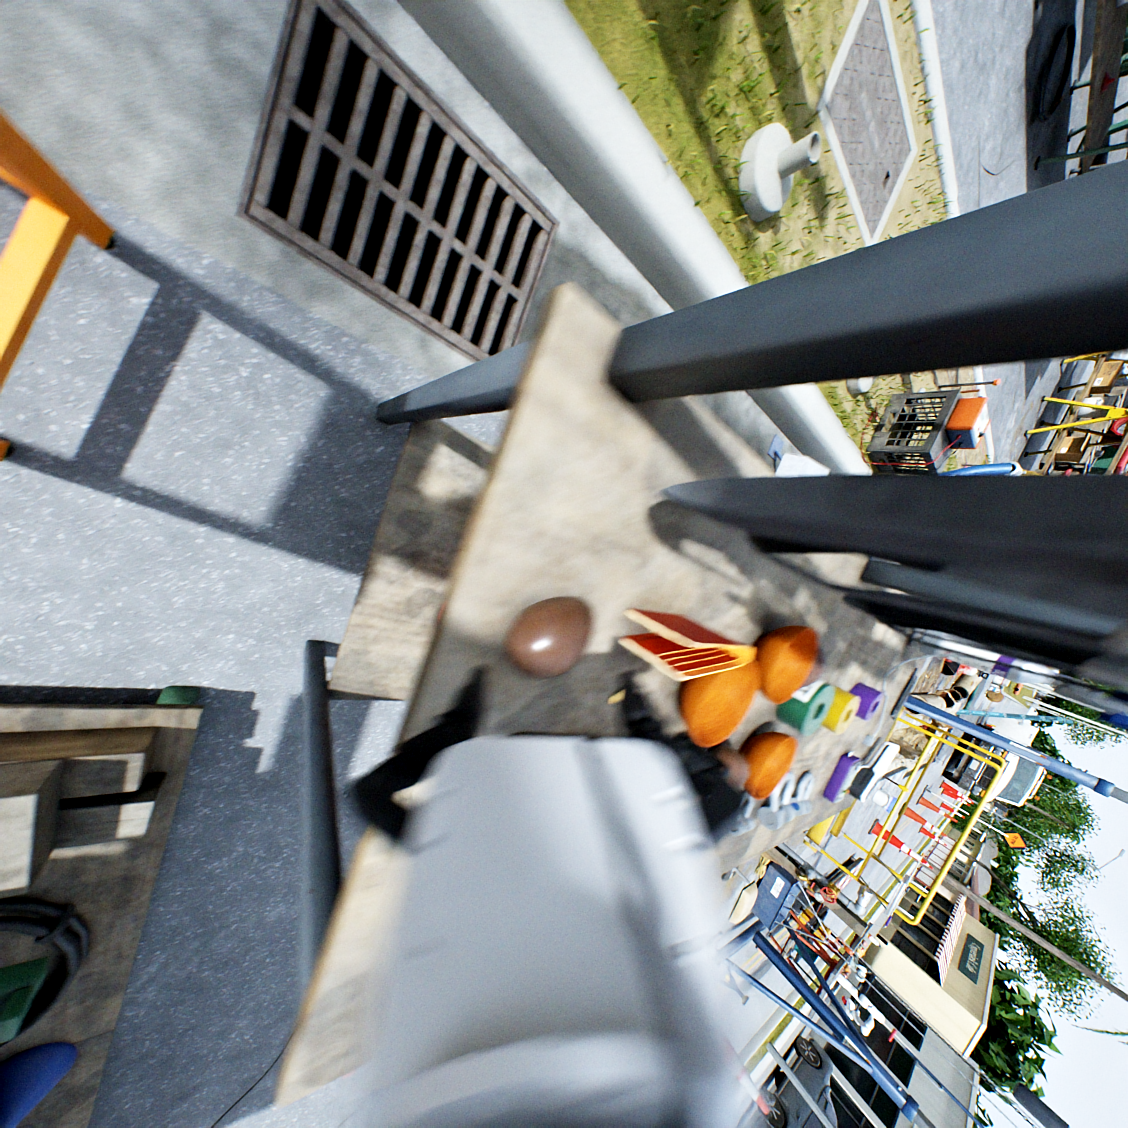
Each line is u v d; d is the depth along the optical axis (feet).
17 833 2.002
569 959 0.295
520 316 3.452
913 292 0.452
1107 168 0.353
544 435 0.898
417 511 2.700
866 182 4.741
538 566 1.003
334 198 2.567
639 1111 0.230
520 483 0.902
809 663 1.856
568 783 0.456
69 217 1.775
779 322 0.581
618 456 1.036
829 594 2.156
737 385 0.730
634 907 0.310
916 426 7.346
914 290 0.452
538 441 0.894
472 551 0.893
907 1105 10.554
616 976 0.288
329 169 3.815
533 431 0.879
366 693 2.906
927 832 55.675
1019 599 1.818
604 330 0.899
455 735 0.564
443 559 2.913
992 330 0.426
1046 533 0.522
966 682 26.788
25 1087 2.732
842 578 2.189
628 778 0.473
